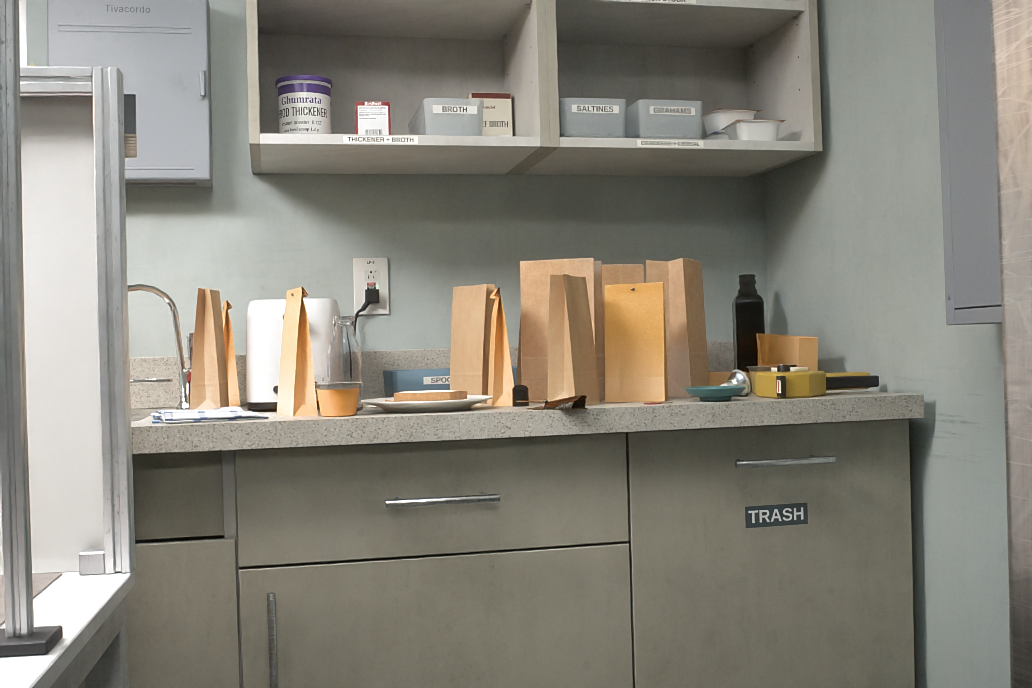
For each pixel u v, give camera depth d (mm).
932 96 1789
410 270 2242
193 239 2150
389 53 2217
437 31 2188
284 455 1613
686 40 2301
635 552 1728
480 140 1957
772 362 2154
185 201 2148
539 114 1982
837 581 1802
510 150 2010
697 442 1752
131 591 1564
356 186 2220
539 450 1696
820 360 2186
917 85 1830
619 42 2304
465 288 1980
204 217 2155
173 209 2143
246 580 1599
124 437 1299
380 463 1643
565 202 2314
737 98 2379
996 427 1653
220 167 2163
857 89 2018
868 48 1975
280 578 1609
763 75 2301
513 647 1683
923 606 1853
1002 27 542
